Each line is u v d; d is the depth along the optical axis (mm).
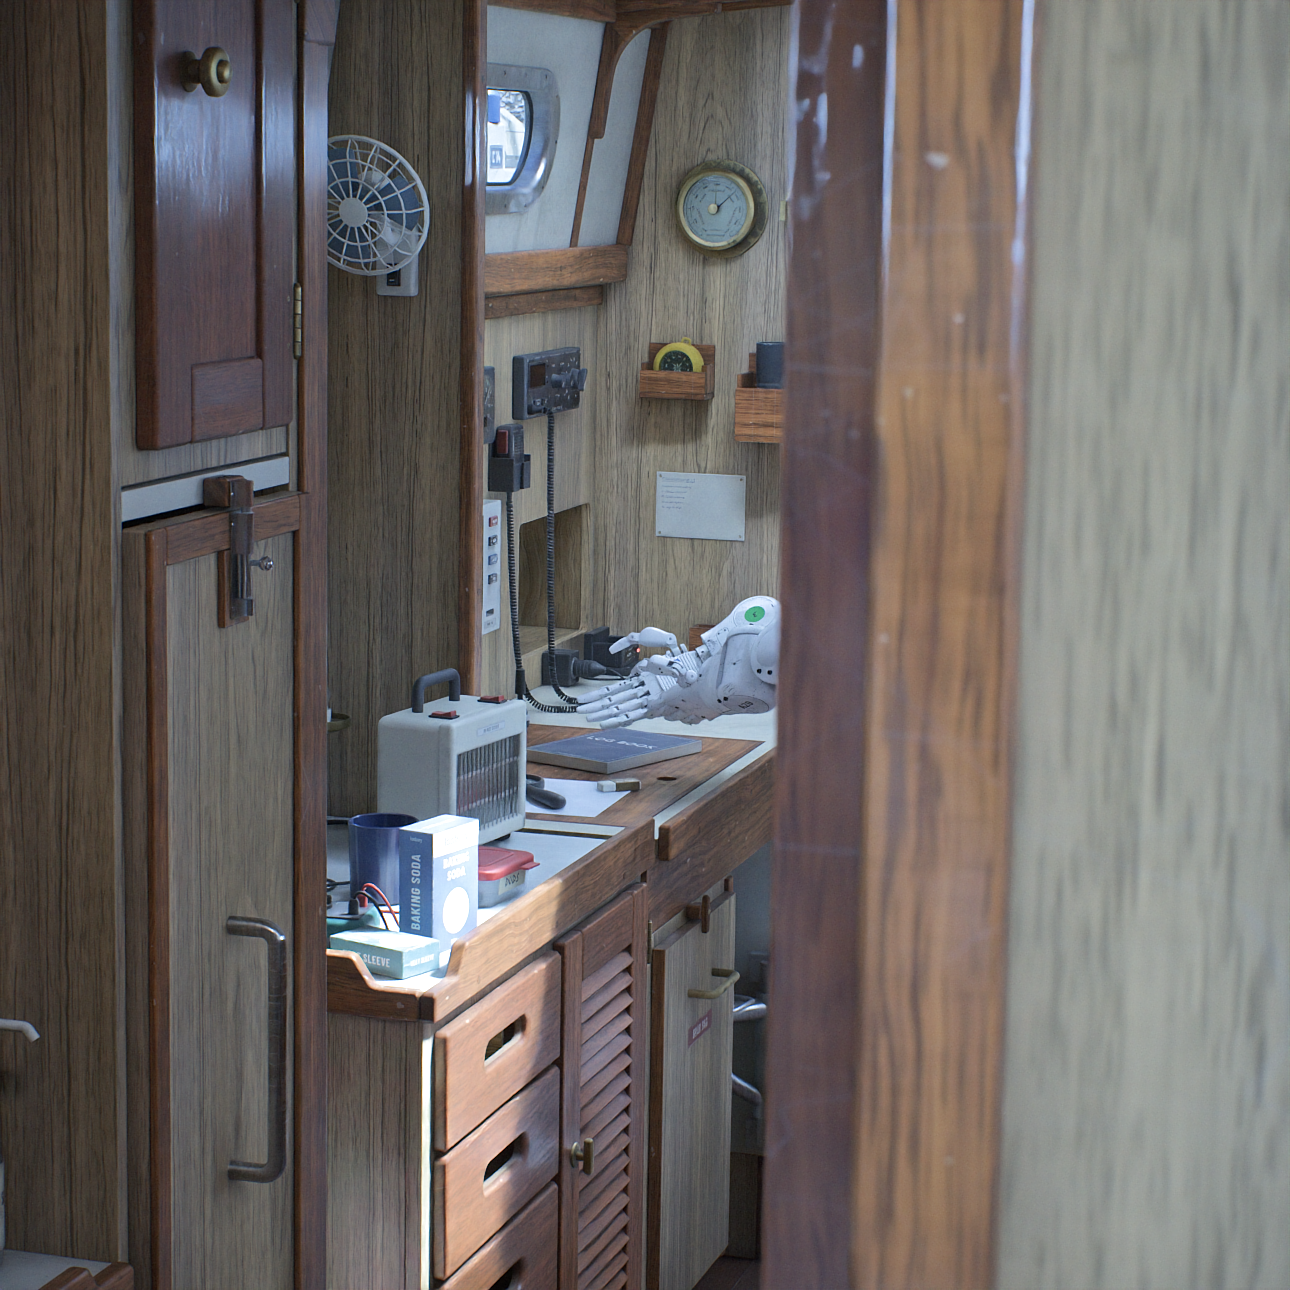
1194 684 400
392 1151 3089
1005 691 400
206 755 2128
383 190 3573
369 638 3812
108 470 1995
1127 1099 410
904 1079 411
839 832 441
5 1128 2088
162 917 2063
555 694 4753
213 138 2090
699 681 3976
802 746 441
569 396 4803
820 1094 447
